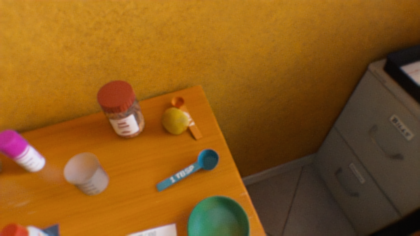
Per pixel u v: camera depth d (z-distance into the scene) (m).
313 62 0.751
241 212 0.442
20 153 0.458
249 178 1.250
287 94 0.833
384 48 0.817
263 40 0.623
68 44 0.473
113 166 0.513
